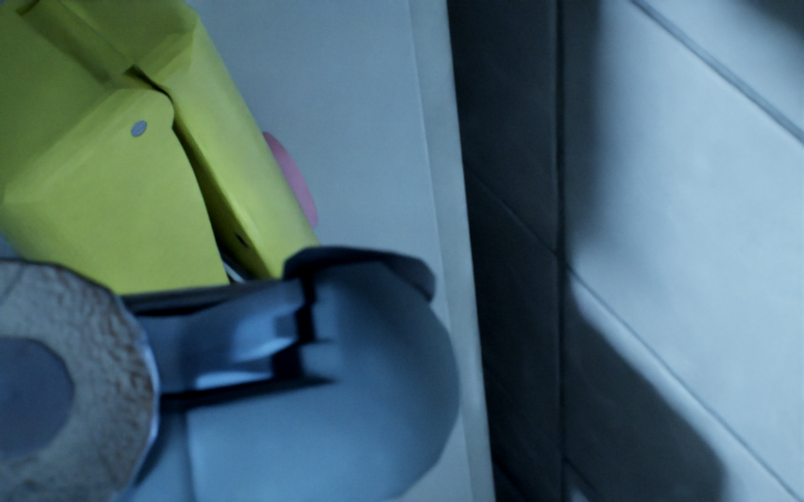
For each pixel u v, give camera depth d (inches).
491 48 17.55
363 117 12.27
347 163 12.58
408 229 13.93
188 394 3.60
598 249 18.22
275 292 3.79
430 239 14.30
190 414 3.58
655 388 19.19
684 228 15.84
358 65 11.75
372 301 3.74
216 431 3.57
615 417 21.16
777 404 16.33
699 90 13.92
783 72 12.55
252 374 3.66
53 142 8.30
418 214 13.85
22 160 8.28
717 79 13.53
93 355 3.54
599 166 16.81
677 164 15.15
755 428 17.20
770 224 14.20
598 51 15.23
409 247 14.16
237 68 10.88
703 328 16.87
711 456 18.85
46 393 3.48
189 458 3.60
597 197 17.35
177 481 3.59
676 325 17.48
